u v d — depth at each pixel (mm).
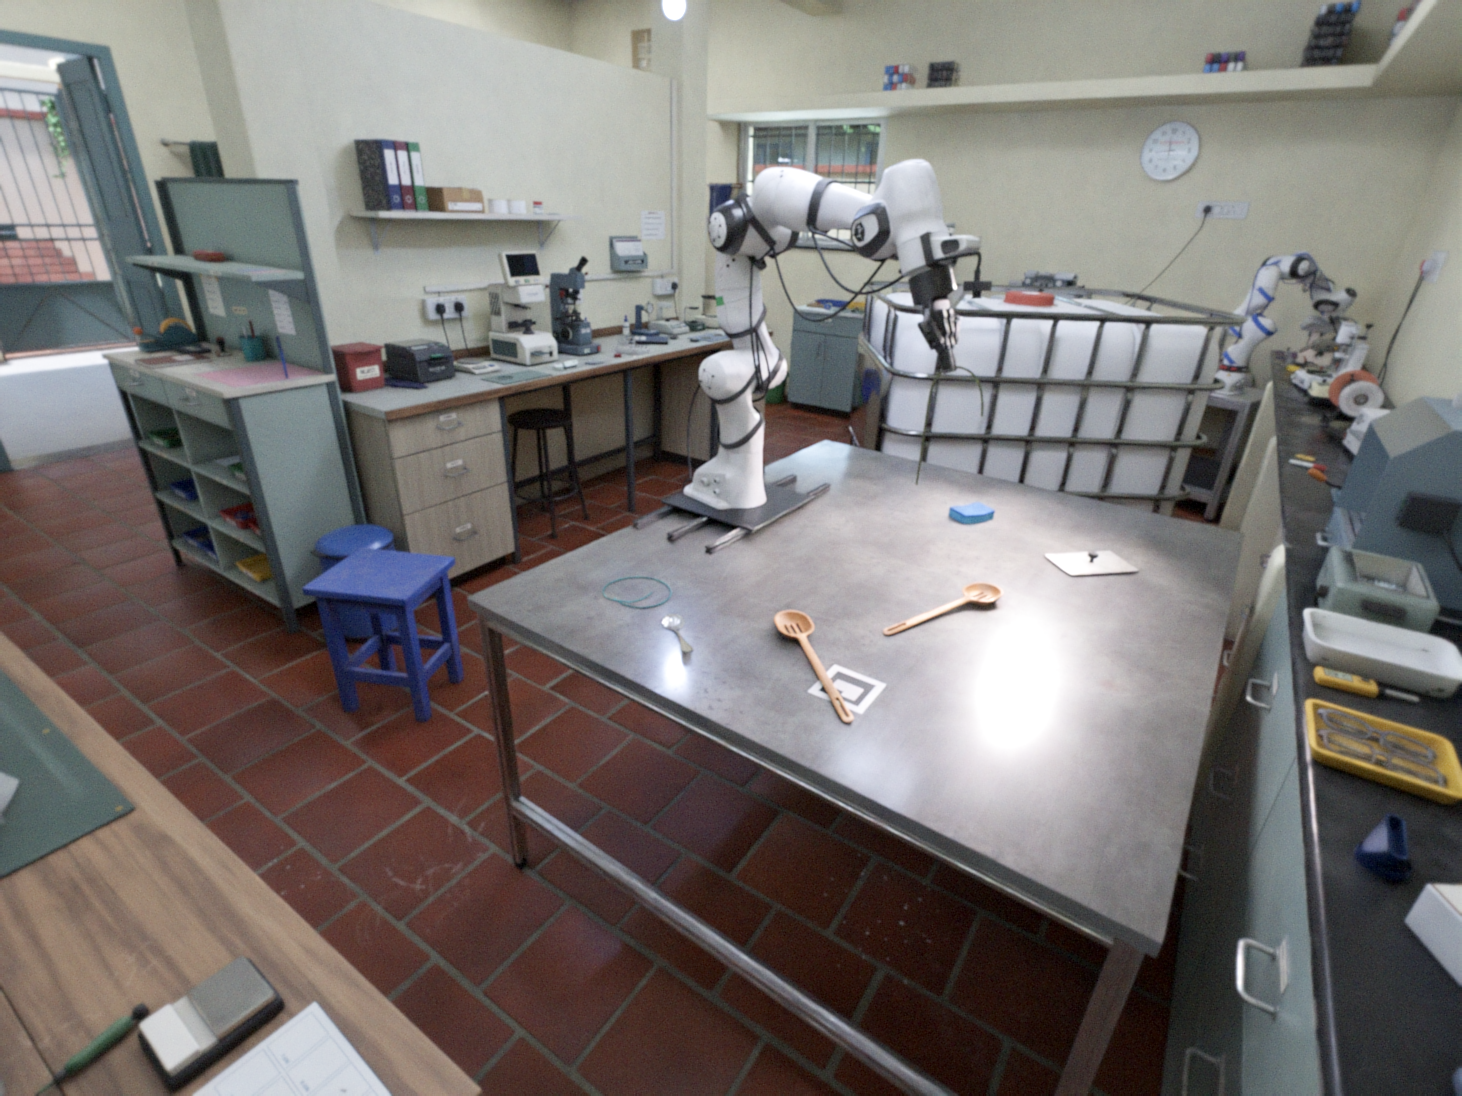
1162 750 1095
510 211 3228
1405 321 3361
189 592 2917
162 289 4855
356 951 1552
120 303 7226
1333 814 909
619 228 3946
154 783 897
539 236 3518
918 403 2651
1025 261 4996
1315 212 4096
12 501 3695
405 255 2990
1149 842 931
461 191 2940
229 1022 619
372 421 2582
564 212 3609
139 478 4046
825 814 1950
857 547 1727
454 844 1819
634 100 3798
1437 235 3266
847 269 5715
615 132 3747
